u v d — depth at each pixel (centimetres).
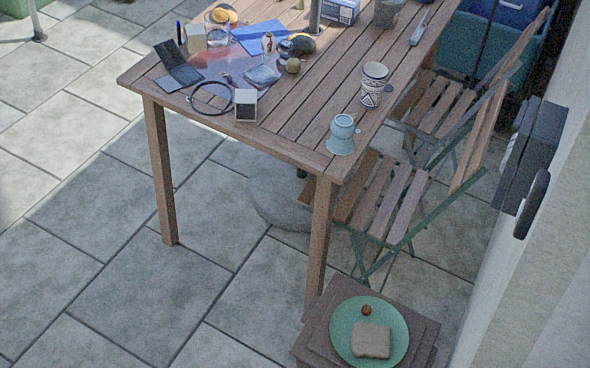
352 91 185.0
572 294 67.4
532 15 287.1
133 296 215.2
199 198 251.2
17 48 317.5
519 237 71.3
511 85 176.7
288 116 174.0
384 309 169.9
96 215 240.6
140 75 182.7
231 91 179.4
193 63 189.1
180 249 231.7
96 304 211.8
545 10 209.6
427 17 220.7
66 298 212.6
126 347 201.3
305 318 168.7
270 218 242.1
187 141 275.8
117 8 353.4
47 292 213.8
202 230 239.2
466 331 137.0
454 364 134.2
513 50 204.4
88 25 338.2
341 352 159.0
